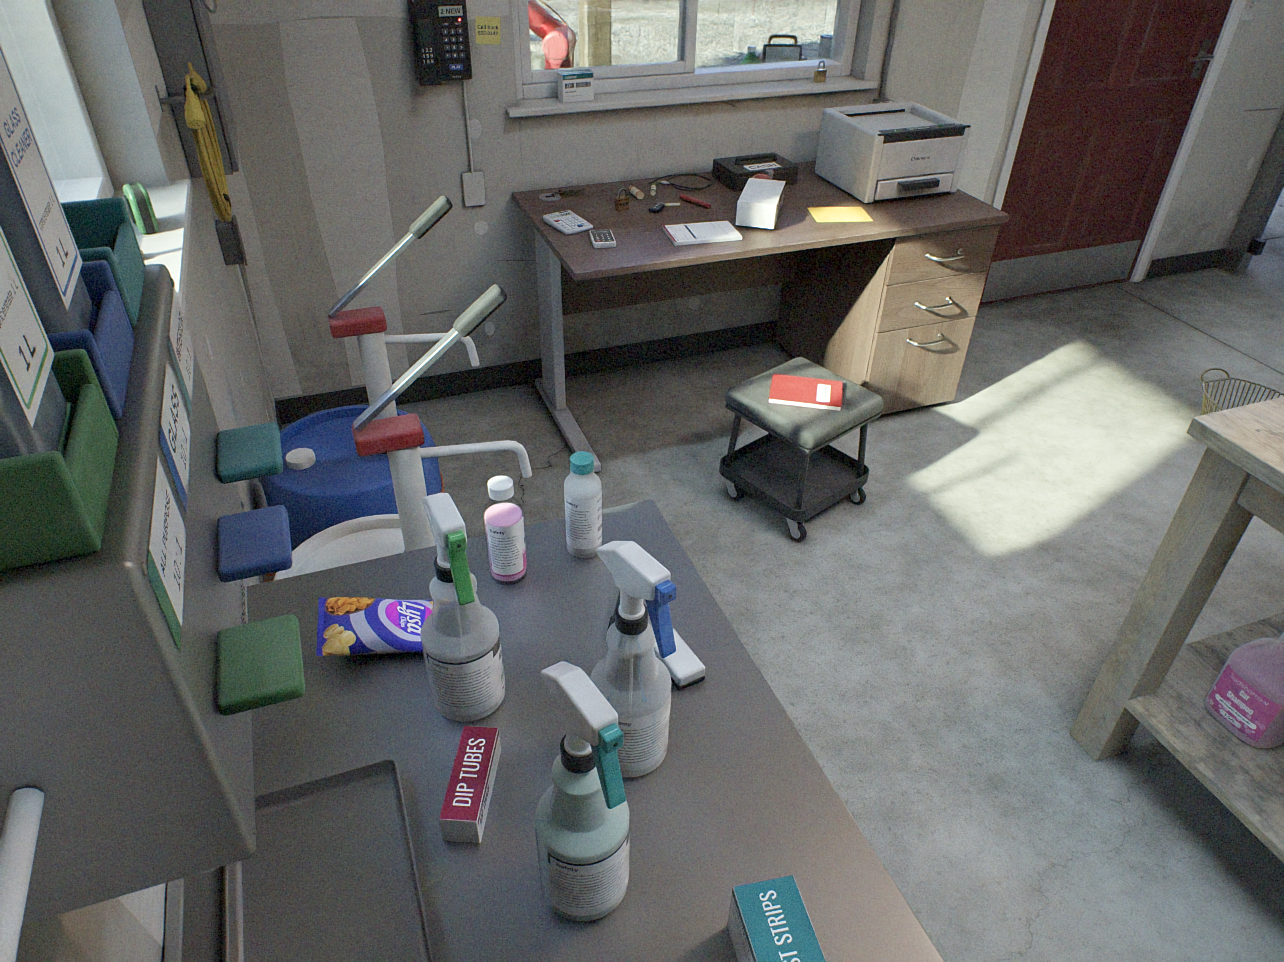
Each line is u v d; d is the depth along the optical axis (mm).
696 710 1093
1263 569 2683
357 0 2578
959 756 2127
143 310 559
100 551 376
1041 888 1865
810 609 2518
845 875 925
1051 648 2411
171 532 453
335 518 1847
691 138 3170
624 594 890
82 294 470
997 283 4080
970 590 2590
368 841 943
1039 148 3745
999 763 2113
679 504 2896
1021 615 2511
